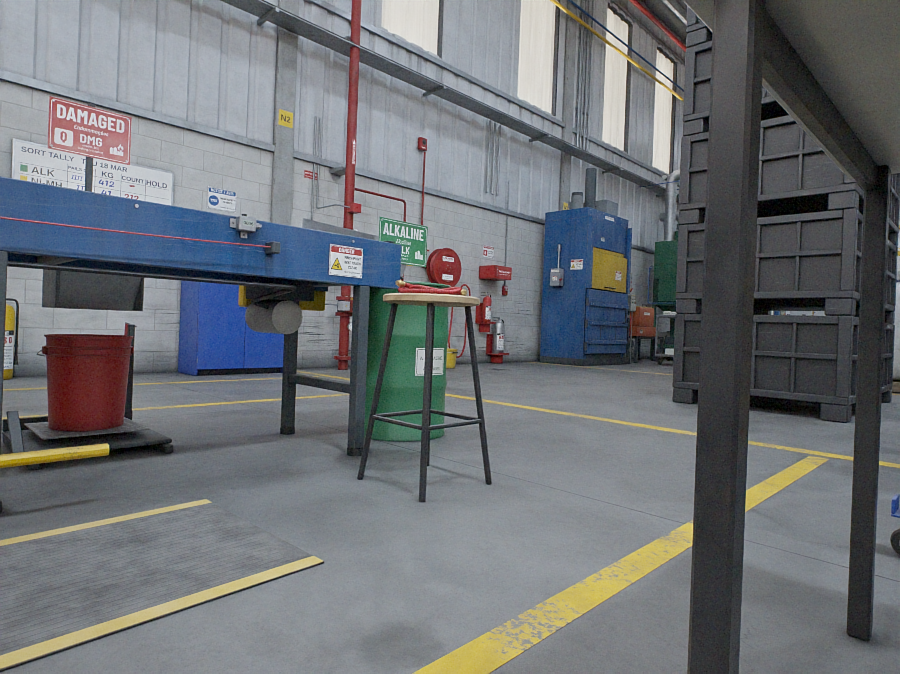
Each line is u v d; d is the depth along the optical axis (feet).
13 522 4.786
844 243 12.552
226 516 5.080
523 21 30.764
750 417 12.805
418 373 8.759
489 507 5.673
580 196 30.433
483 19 27.980
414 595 3.766
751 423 11.912
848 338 12.441
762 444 9.581
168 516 5.024
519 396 15.108
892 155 3.223
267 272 6.655
